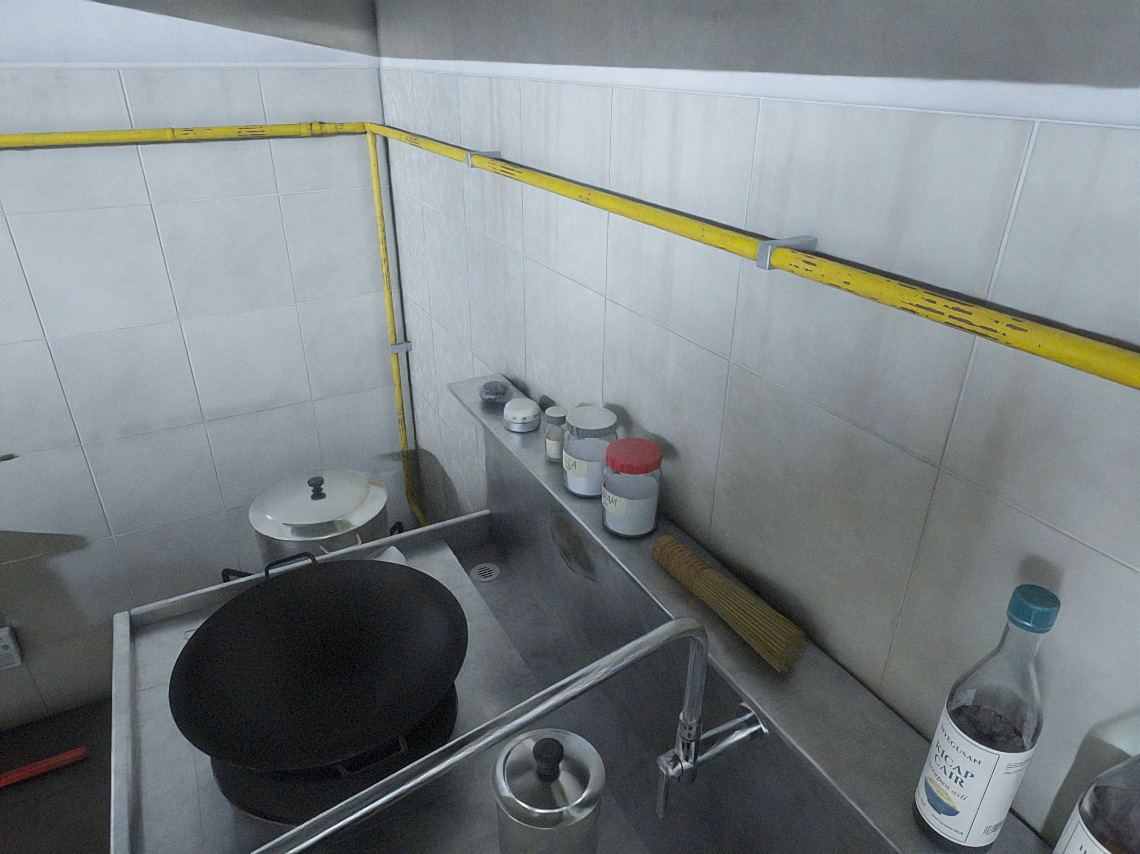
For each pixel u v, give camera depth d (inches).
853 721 30.47
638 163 39.30
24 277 68.89
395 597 52.97
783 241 29.10
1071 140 20.74
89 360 74.24
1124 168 19.75
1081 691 23.87
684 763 34.76
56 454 76.29
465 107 58.28
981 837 24.61
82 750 81.31
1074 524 22.93
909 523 28.52
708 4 32.51
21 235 67.50
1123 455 21.27
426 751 44.78
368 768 37.82
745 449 36.42
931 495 27.39
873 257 27.41
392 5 69.02
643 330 42.31
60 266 69.88
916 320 26.36
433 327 78.40
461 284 67.82
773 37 29.67
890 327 27.39
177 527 85.51
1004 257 23.10
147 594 87.05
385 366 89.72
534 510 57.91
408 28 66.54
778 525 35.43
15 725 85.86
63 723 86.56
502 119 52.82
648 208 35.69
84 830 74.75
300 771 38.59
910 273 26.17
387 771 42.72
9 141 62.95
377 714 47.29
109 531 82.01
